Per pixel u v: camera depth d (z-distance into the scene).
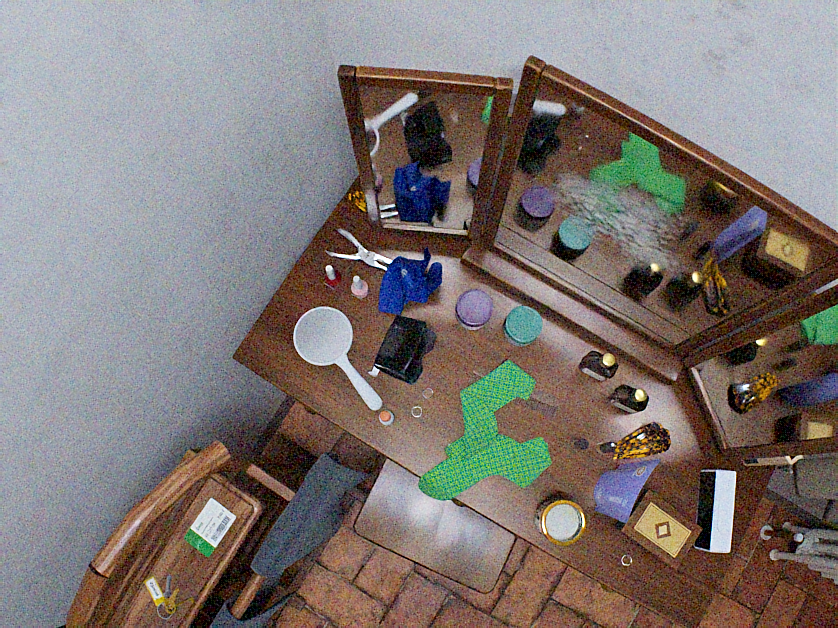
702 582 1.018
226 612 0.967
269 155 0.914
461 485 1.059
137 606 0.878
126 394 0.885
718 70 0.533
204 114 0.709
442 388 1.111
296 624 1.677
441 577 1.721
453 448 1.066
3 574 0.766
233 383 1.290
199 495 0.929
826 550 1.479
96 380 0.788
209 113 0.717
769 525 1.760
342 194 1.289
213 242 0.900
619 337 1.104
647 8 0.518
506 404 1.104
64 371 0.708
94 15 0.474
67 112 0.509
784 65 0.480
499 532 1.325
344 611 1.690
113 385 0.837
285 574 1.716
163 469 1.167
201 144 0.738
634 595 1.013
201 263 0.900
